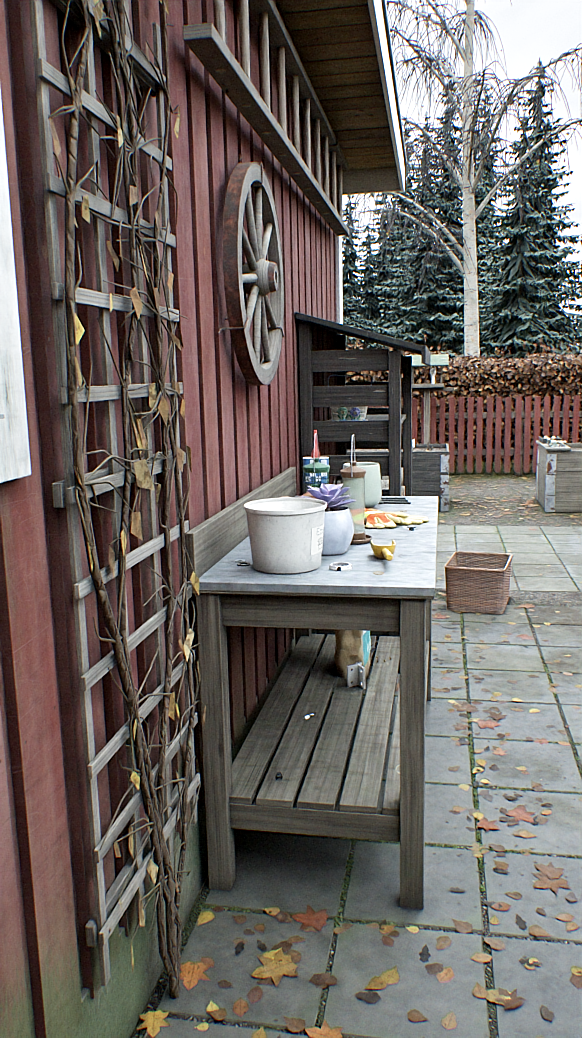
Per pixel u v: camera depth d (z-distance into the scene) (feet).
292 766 7.366
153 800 5.351
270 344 8.981
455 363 34.958
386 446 15.472
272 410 9.757
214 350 7.266
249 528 6.738
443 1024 5.479
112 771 5.166
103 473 4.751
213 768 6.777
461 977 5.905
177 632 6.315
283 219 10.352
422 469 25.321
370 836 6.695
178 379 6.389
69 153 4.084
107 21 4.567
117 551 4.898
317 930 6.433
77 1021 4.617
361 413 12.286
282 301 9.201
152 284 5.159
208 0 6.968
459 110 39.521
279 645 10.315
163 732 5.417
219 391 7.488
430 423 33.495
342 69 11.753
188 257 6.487
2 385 3.634
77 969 4.611
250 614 6.539
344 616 6.401
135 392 5.068
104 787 4.953
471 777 8.824
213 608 6.524
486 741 9.645
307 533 6.582
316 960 6.112
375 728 8.112
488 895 6.825
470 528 22.652
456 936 6.332
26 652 4.010
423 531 8.283
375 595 6.231
